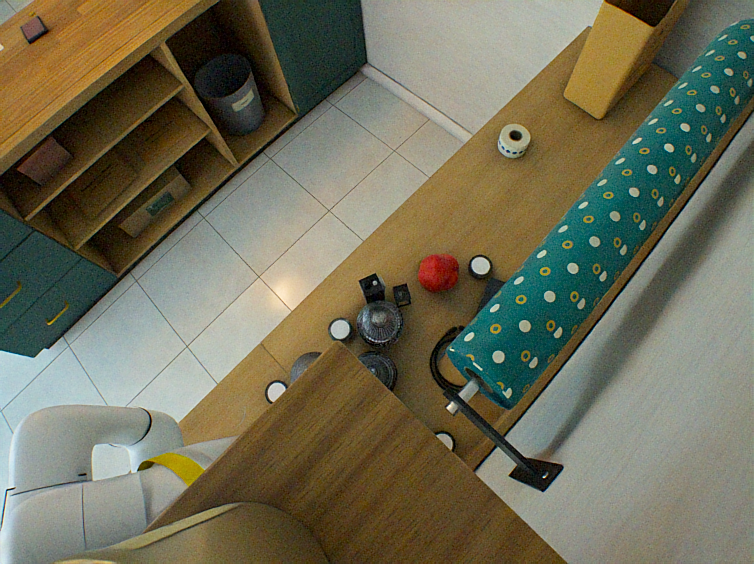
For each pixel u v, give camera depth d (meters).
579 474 0.353
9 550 0.308
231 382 0.896
